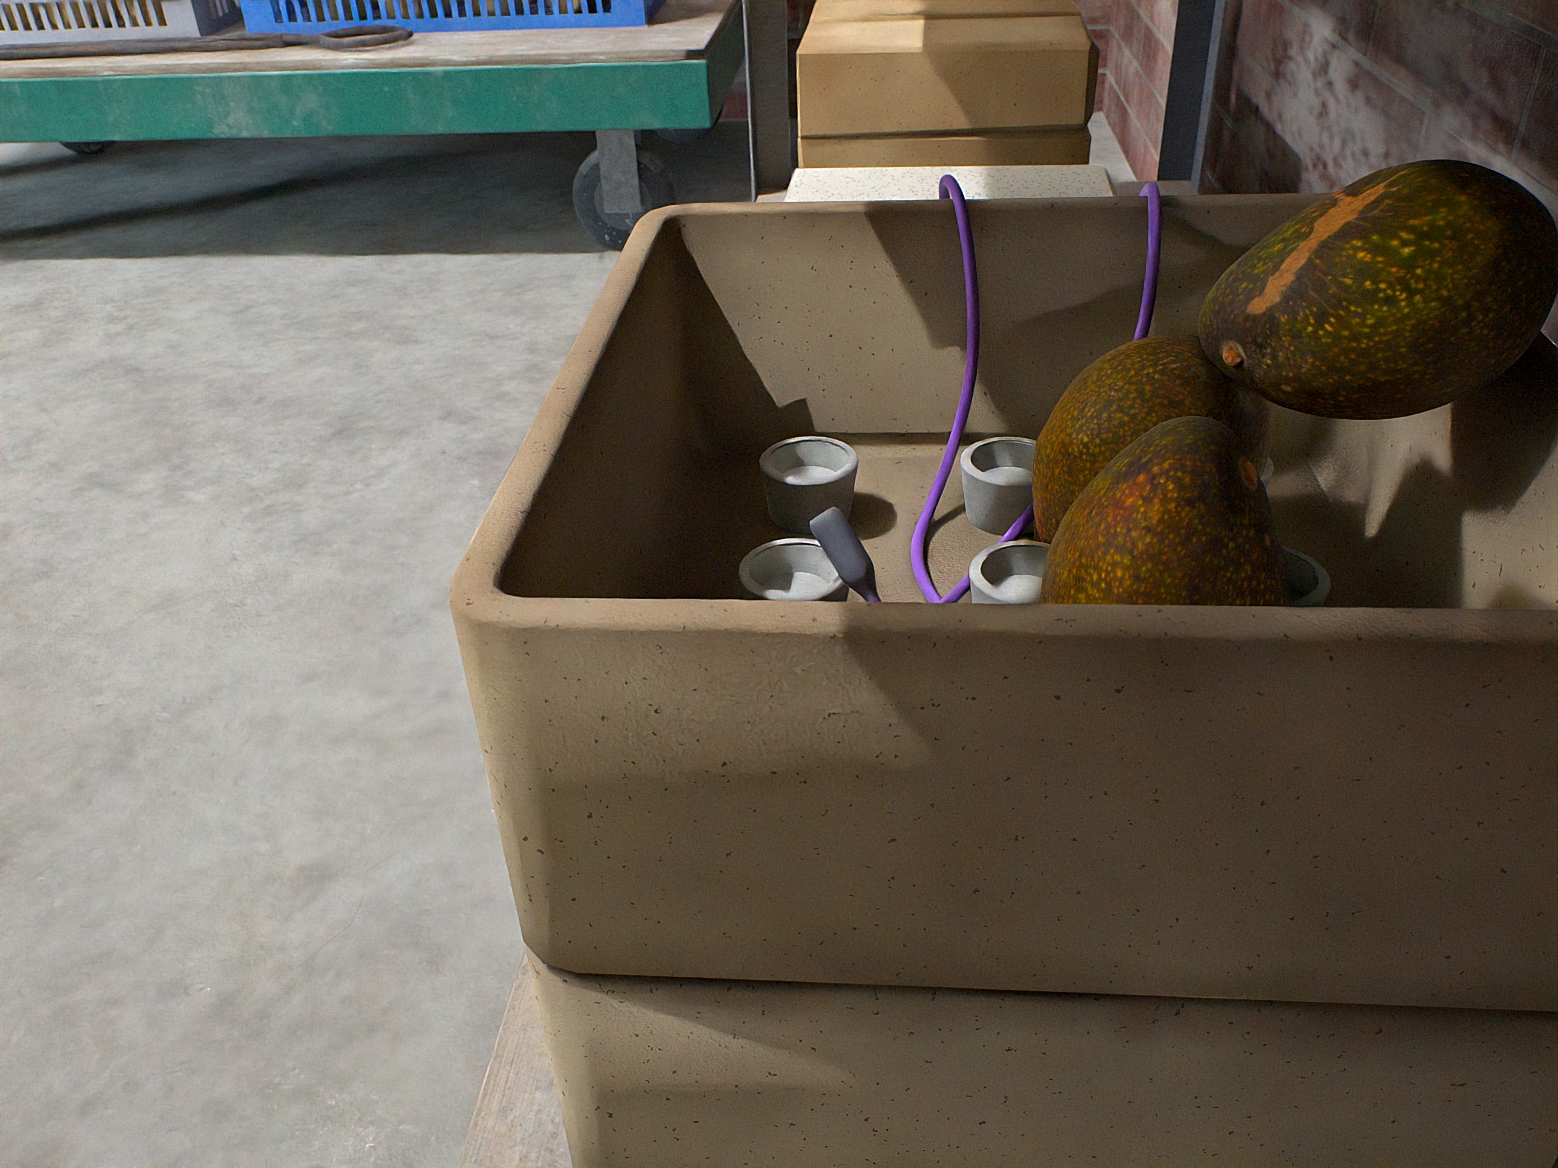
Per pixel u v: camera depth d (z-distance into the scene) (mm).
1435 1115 351
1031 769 294
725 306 543
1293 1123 358
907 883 318
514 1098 457
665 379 519
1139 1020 339
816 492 501
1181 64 1252
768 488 512
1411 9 798
